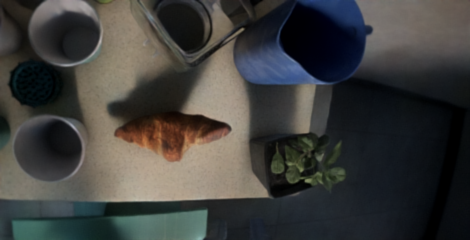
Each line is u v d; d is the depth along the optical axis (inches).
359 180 63.33
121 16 12.87
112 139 13.74
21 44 11.28
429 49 24.98
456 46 21.94
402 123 66.54
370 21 20.88
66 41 11.96
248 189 17.49
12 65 11.28
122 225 15.74
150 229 16.47
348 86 56.85
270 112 17.14
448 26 18.00
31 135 10.43
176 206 45.67
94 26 11.57
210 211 49.00
